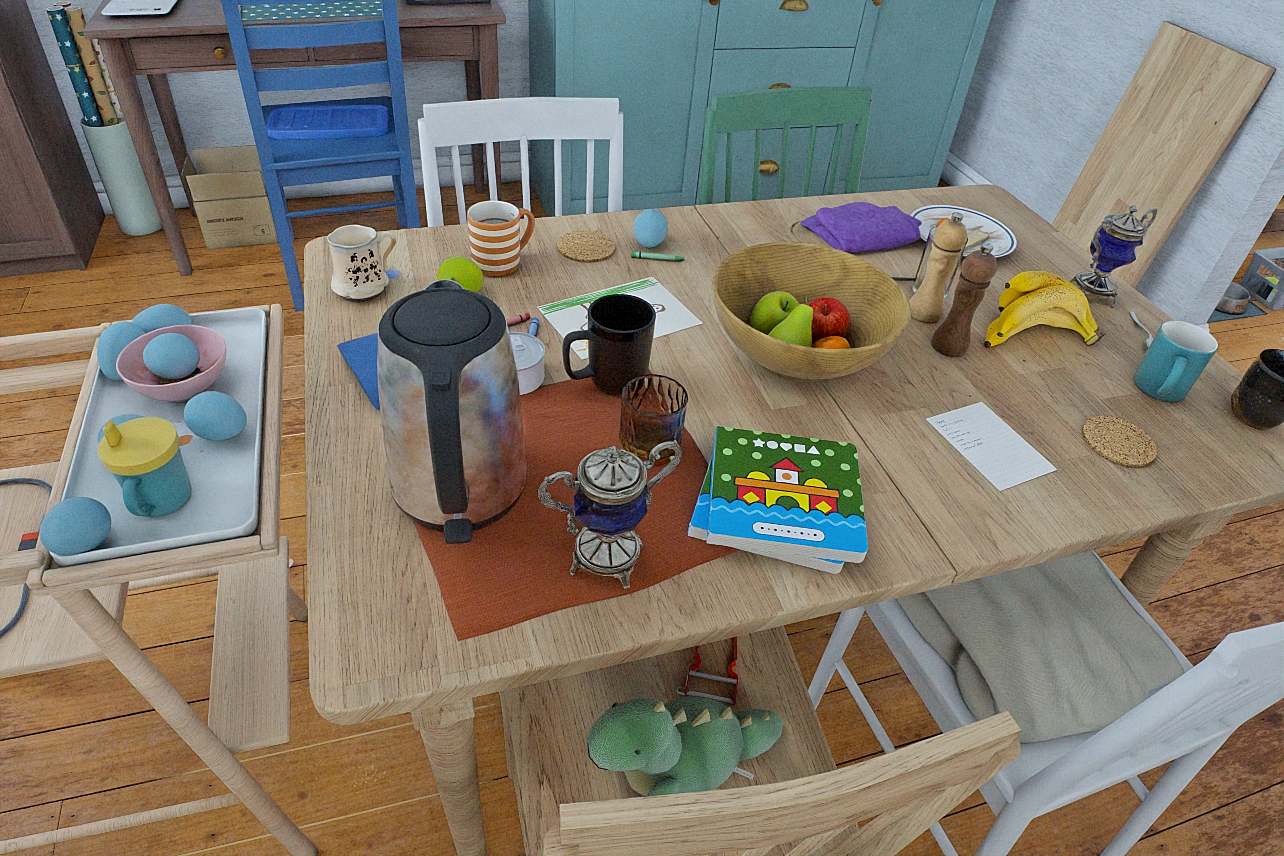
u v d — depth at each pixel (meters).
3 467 1.924
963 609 1.167
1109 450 1.105
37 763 1.415
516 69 2.943
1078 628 1.181
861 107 1.770
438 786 1.091
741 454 0.999
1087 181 2.690
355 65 2.110
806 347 1.047
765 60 2.731
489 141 1.579
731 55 2.685
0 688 1.513
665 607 0.869
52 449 1.980
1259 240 3.370
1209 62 2.288
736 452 1.001
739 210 1.555
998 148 3.205
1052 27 2.850
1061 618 1.194
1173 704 0.790
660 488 0.997
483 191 3.124
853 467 0.997
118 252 2.652
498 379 0.817
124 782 1.406
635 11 2.507
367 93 2.842
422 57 2.373
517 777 1.018
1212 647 1.796
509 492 0.914
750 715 1.016
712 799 0.592
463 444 0.830
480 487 0.875
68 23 2.319
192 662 1.590
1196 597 1.900
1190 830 1.480
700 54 2.651
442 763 1.022
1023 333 1.315
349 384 1.099
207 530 0.894
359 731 1.515
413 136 2.990
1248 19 2.190
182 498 0.909
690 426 1.087
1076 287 1.307
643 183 2.911
